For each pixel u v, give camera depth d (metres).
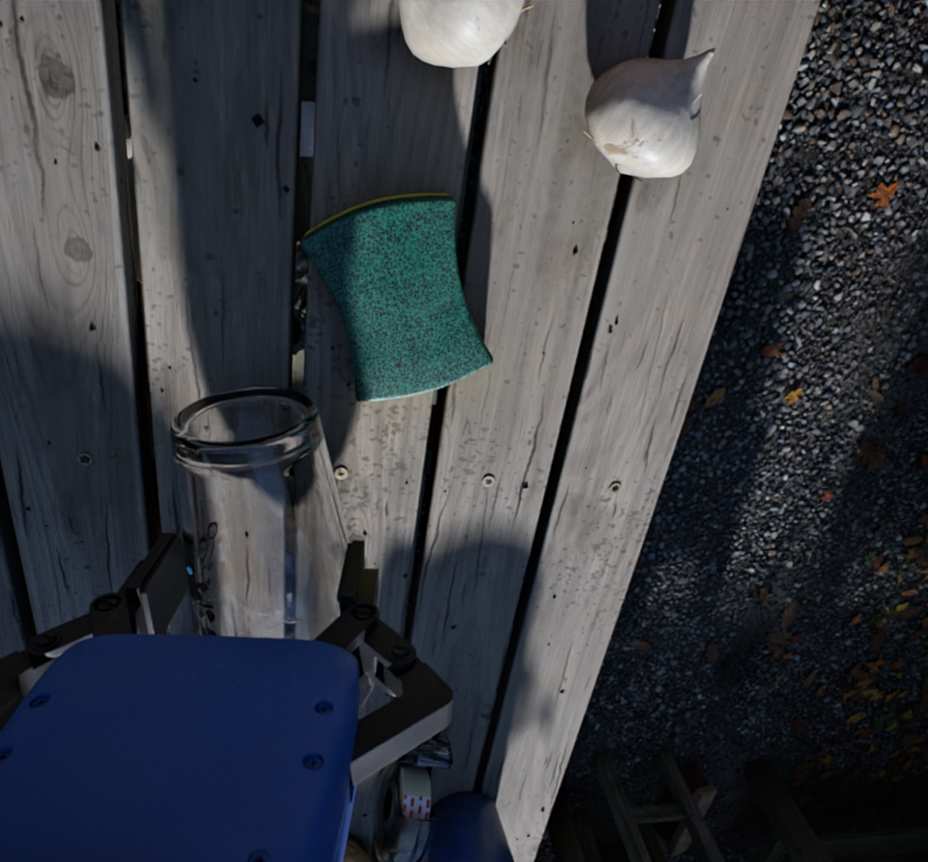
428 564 0.386
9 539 0.343
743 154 0.300
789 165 1.108
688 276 0.325
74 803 0.148
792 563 1.573
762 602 1.611
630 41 0.270
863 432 1.411
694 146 0.256
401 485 0.357
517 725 0.469
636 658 1.645
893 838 1.867
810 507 1.494
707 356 1.260
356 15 0.251
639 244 0.313
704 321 0.338
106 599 0.229
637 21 0.267
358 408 0.331
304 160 0.715
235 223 0.280
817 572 1.601
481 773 0.502
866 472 1.471
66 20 0.238
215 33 0.247
